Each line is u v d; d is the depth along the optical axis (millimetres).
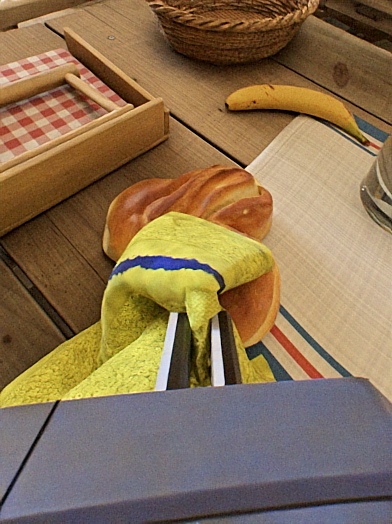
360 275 280
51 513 58
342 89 475
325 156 373
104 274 248
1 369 202
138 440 69
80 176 278
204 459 66
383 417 76
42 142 291
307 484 62
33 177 240
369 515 60
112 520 58
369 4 1648
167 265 155
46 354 210
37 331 217
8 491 61
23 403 166
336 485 63
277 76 470
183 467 64
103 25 489
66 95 337
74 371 188
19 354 208
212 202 256
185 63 456
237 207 252
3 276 236
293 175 345
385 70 534
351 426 73
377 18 1693
